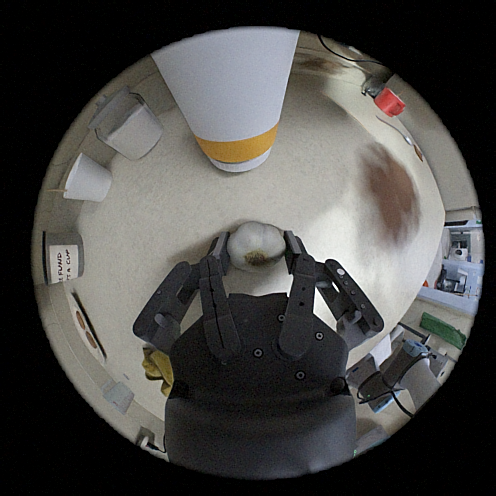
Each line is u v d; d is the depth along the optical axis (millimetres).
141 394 152
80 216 125
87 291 135
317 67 87
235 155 86
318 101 130
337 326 65
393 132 135
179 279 76
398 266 148
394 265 148
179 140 130
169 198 135
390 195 142
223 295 62
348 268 145
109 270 136
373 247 145
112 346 142
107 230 132
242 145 76
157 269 138
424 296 744
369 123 134
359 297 63
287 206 139
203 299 60
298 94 129
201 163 134
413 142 137
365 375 206
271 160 136
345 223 142
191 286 90
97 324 139
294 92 128
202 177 135
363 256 145
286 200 139
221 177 136
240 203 138
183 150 132
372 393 138
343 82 123
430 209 148
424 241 150
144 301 140
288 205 139
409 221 146
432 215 149
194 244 138
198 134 65
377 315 52
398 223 145
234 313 61
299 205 140
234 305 65
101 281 136
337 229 142
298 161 137
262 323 57
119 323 140
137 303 140
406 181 142
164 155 131
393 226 145
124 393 142
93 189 93
